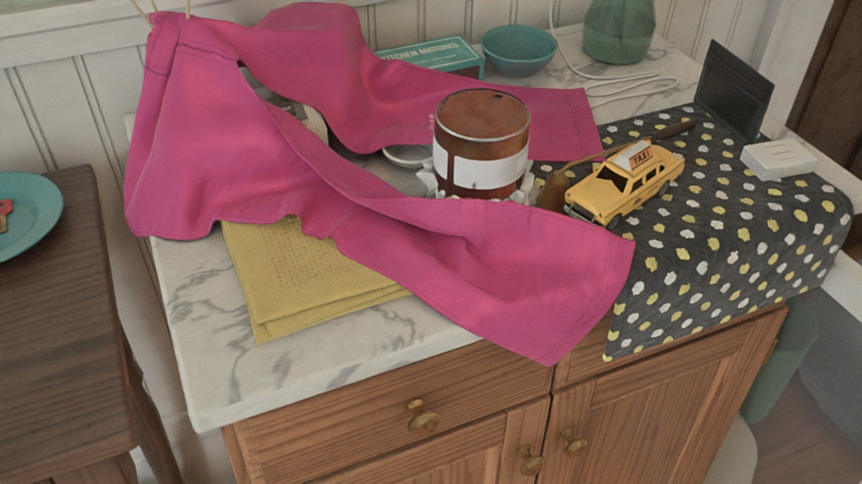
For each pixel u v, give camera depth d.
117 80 0.792
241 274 0.598
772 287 0.708
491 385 0.675
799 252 0.687
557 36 0.931
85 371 0.601
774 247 0.667
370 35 0.880
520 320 0.585
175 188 0.638
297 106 0.681
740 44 1.149
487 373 0.660
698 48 1.118
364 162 0.731
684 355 0.795
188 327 0.571
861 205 0.704
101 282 0.675
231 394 0.525
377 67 0.793
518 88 0.833
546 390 0.727
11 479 0.539
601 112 0.802
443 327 0.573
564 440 0.809
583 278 0.610
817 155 0.747
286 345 0.558
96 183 0.804
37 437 0.555
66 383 0.592
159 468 1.102
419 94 0.806
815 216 0.676
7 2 0.703
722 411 0.939
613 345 0.659
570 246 0.626
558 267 0.620
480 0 0.911
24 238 0.697
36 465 0.541
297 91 0.696
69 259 0.697
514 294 0.594
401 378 0.612
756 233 0.656
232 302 0.590
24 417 0.568
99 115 0.809
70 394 0.584
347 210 0.653
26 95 0.764
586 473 0.909
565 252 0.625
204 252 0.633
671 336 0.689
